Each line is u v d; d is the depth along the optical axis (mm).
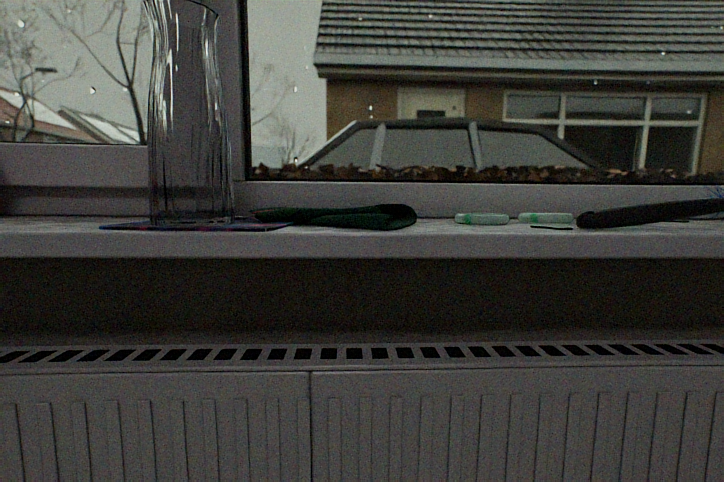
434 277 510
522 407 428
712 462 446
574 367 426
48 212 570
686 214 416
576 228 427
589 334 532
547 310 524
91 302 493
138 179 549
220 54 551
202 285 497
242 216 490
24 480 410
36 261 482
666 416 435
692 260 524
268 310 505
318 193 586
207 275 495
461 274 511
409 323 517
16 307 489
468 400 424
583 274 520
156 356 427
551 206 606
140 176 548
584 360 427
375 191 589
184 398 407
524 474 440
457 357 434
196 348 451
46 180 543
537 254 368
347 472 429
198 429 413
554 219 476
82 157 541
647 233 374
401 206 470
